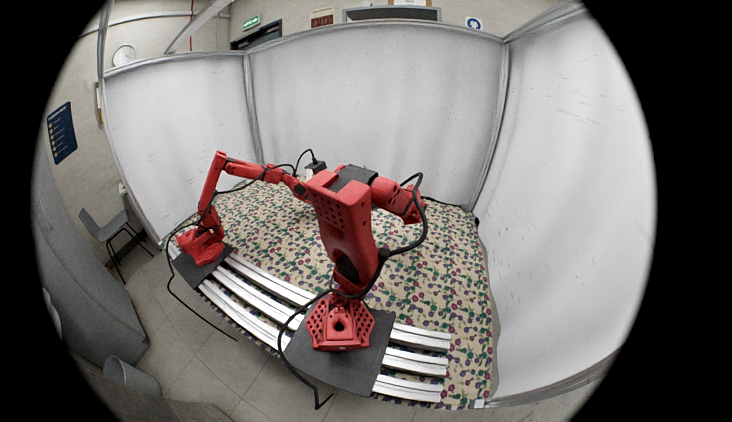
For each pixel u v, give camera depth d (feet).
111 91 0.472
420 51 1.247
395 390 0.534
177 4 1.948
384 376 0.603
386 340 0.751
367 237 0.499
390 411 1.493
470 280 1.110
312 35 1.466
